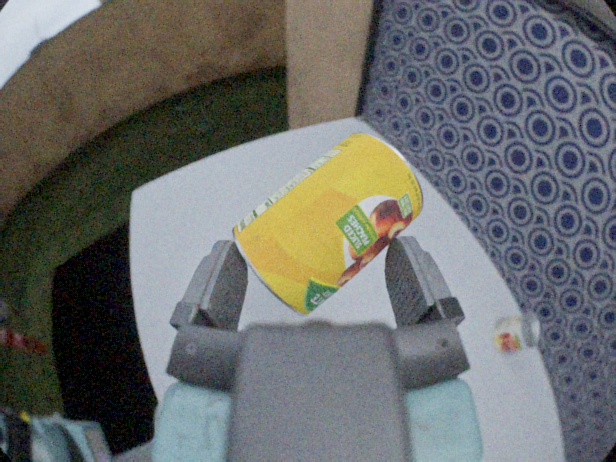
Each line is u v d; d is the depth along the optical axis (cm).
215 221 45.4
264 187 50.7
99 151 201.5
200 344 5.5
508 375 25.8
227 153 57.8
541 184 23.4
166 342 31.1
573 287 18.6
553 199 21.5
